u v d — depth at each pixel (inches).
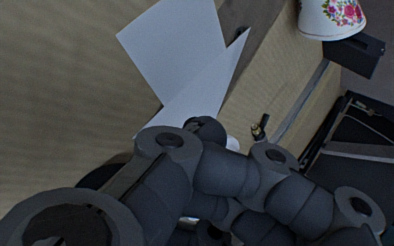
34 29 3.27
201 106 7.91
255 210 2.45
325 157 73.02
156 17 4.84
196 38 6.04
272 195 2.22
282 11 8.42
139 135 2.33
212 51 6.79
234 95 9.16
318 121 29.86
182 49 5.91
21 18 3.02
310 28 8.02
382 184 60.08
